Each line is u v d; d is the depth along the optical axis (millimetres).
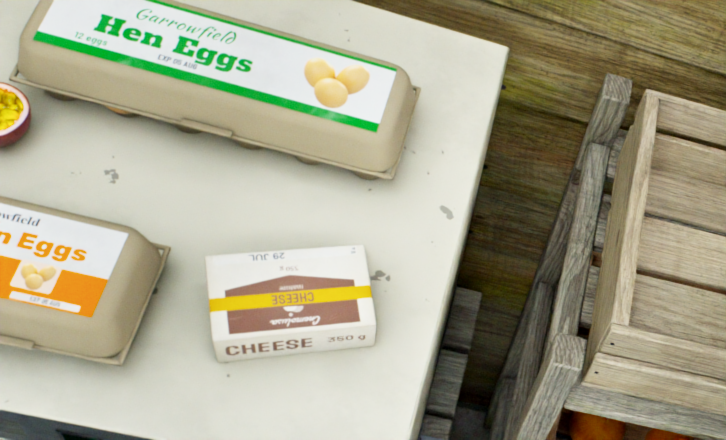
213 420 805
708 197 1195
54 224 762
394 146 901
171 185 878
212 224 874
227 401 815
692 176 1194
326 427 830
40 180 845
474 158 982
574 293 1096
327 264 845
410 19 1029
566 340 979
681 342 962
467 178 970
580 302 1094
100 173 863
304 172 921
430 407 1451
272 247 882
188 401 806
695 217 1177
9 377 773
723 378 1011
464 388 1999
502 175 1368
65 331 742
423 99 993
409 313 894
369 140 879
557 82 1202
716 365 987
